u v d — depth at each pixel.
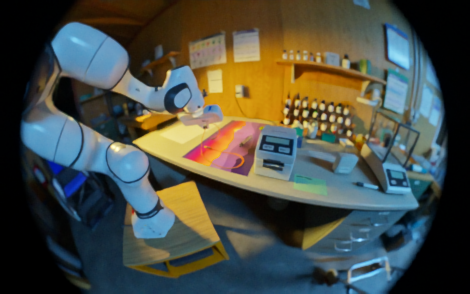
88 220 0.603
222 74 0.970
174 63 1.094
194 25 0.797
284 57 0.613
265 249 0.689
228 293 0.399
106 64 0.112
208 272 0.539
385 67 0.316
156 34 0.974
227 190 1.277
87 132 0.143
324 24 0.432
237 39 0.761
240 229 0.869
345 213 0.310
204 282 0.466
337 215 0.362
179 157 0.546
